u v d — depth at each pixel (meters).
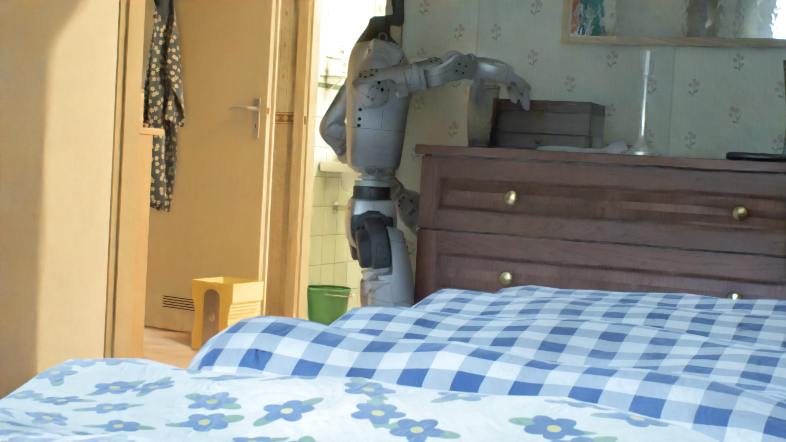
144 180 4.399
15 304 3.618
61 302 3.796
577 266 2.940
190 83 6.112
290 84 6.041
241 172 5.955
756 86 3.222
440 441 0.757
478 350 1.088
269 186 5.904
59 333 3.797
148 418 0.832
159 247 6.228
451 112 3.559
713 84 3.265
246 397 0.835
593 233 2.917
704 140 3.278
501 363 1.061
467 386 1.042
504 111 3.190
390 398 0.812
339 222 6.943
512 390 1.029
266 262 5.922
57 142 3.730
